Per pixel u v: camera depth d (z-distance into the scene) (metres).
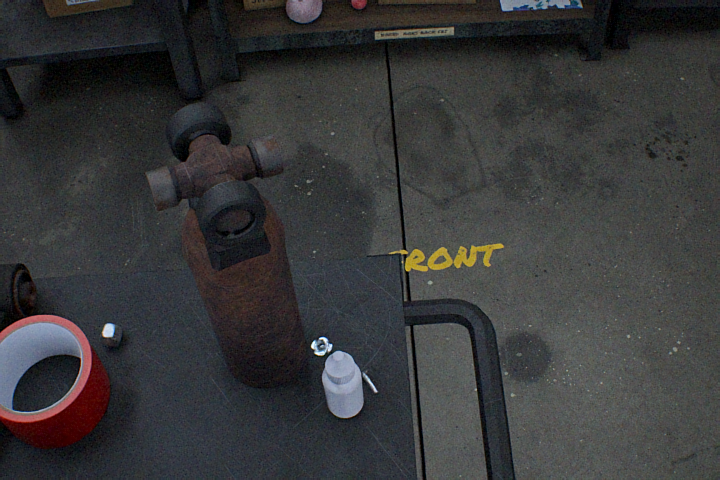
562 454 1.626
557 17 2.120
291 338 0.766
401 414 0.786
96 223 1.991
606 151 2.048
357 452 0.766
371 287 0.864
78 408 0.752
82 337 0.776
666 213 1.937
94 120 2.182
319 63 2.257
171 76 2.258
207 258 0.646
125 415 0.795
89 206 2.021
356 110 2.155
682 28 2.292
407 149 2.075
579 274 1.855
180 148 0.628
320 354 0.823
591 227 1.924
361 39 2.144
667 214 1.935
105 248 1.949
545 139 2.076
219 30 2.090
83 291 0.876
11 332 0.782
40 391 0.812
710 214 1.930
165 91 2.227
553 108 2.133
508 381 1.721
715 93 2.147
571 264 1.871
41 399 0.807
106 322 0.854
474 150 2.065
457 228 1.938
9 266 0.827
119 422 0.791
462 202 1.978
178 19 1.979
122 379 0.817
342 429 0.780
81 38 2.069
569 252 1.888
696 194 1.964
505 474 0.767
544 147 2.062
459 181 2.013
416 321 0.872
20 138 2.162
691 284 1.827
